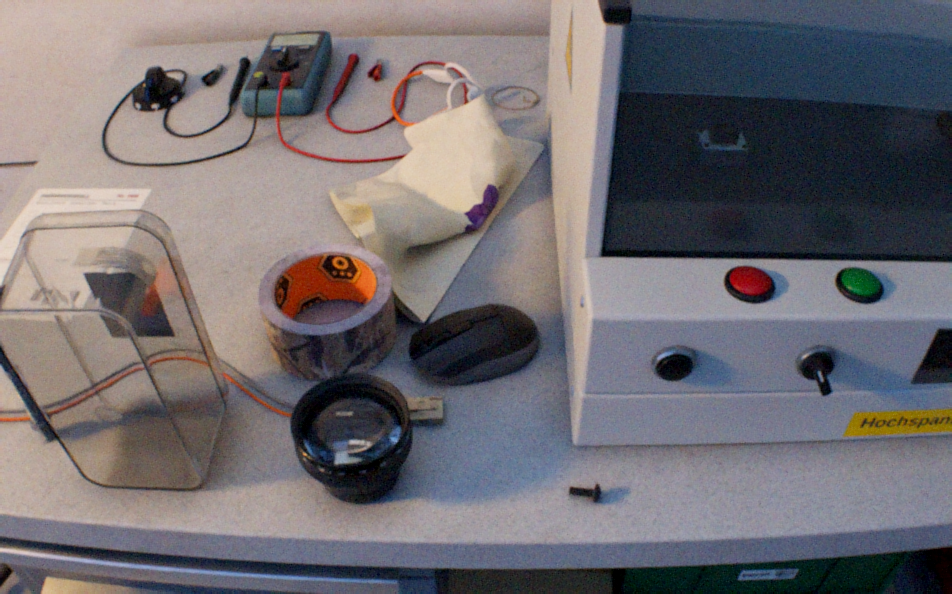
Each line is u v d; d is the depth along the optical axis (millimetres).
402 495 562
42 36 1114
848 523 540
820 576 1148
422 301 697
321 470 511
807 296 516
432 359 630
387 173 831
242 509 550
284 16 1112
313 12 1109
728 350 522
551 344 671
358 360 633
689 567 1126
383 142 897
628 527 543
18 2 1072
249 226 786
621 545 538
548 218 795
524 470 579
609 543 537
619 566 559
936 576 1394
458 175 796
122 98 989
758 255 661
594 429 578
